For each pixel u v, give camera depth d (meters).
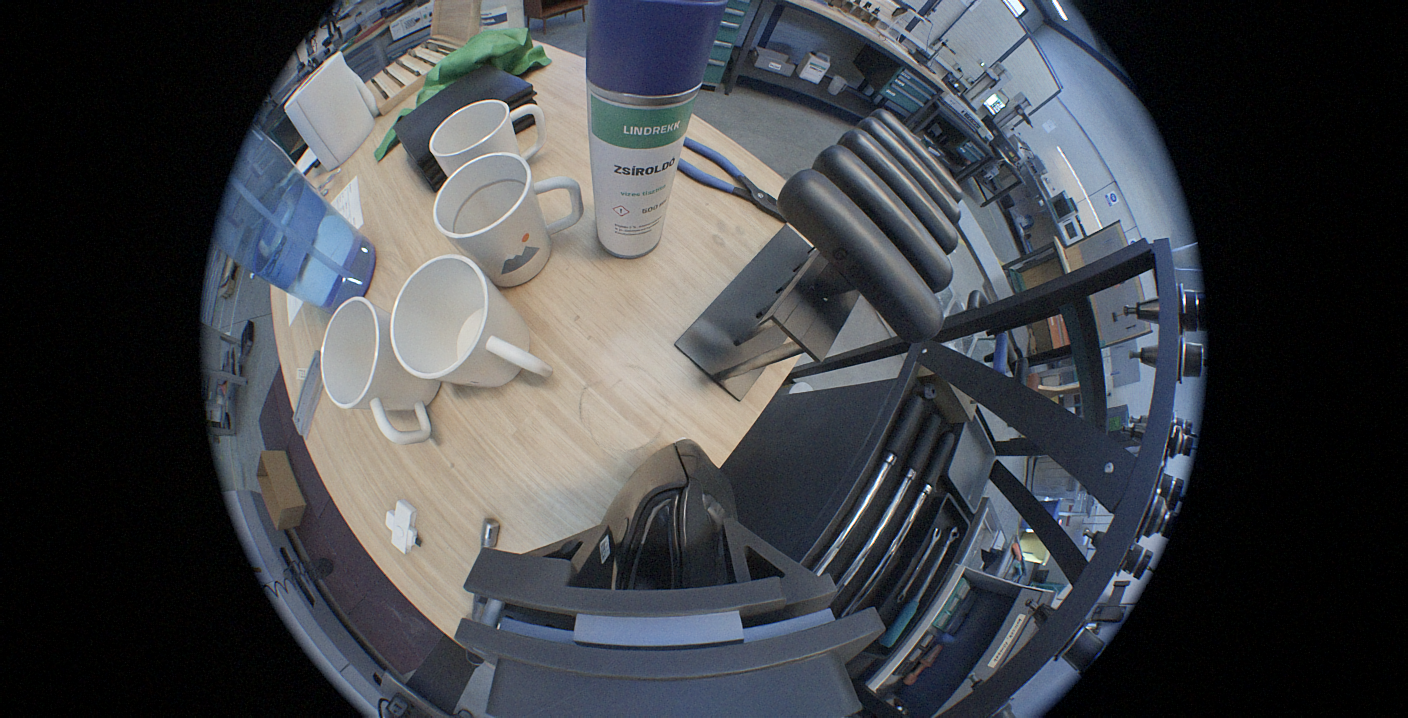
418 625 0.531
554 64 0.317
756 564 0.094
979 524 1.054
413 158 0.191
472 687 0.490
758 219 0.324
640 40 0.079
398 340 0.129
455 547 0.173
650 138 0.139
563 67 0.319
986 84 1.112
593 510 0.220
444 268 0.153
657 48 0.084
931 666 0.349
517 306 0.240
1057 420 0.144
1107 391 1.504
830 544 0.349
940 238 0.122
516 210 0.164
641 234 0.238
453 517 0.181
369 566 0.530
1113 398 1.366
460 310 0.203
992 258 1.012
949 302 1.438
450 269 0.157
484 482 0.199
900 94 1.450
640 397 0.251
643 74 0.097
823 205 0.094
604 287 0.264
